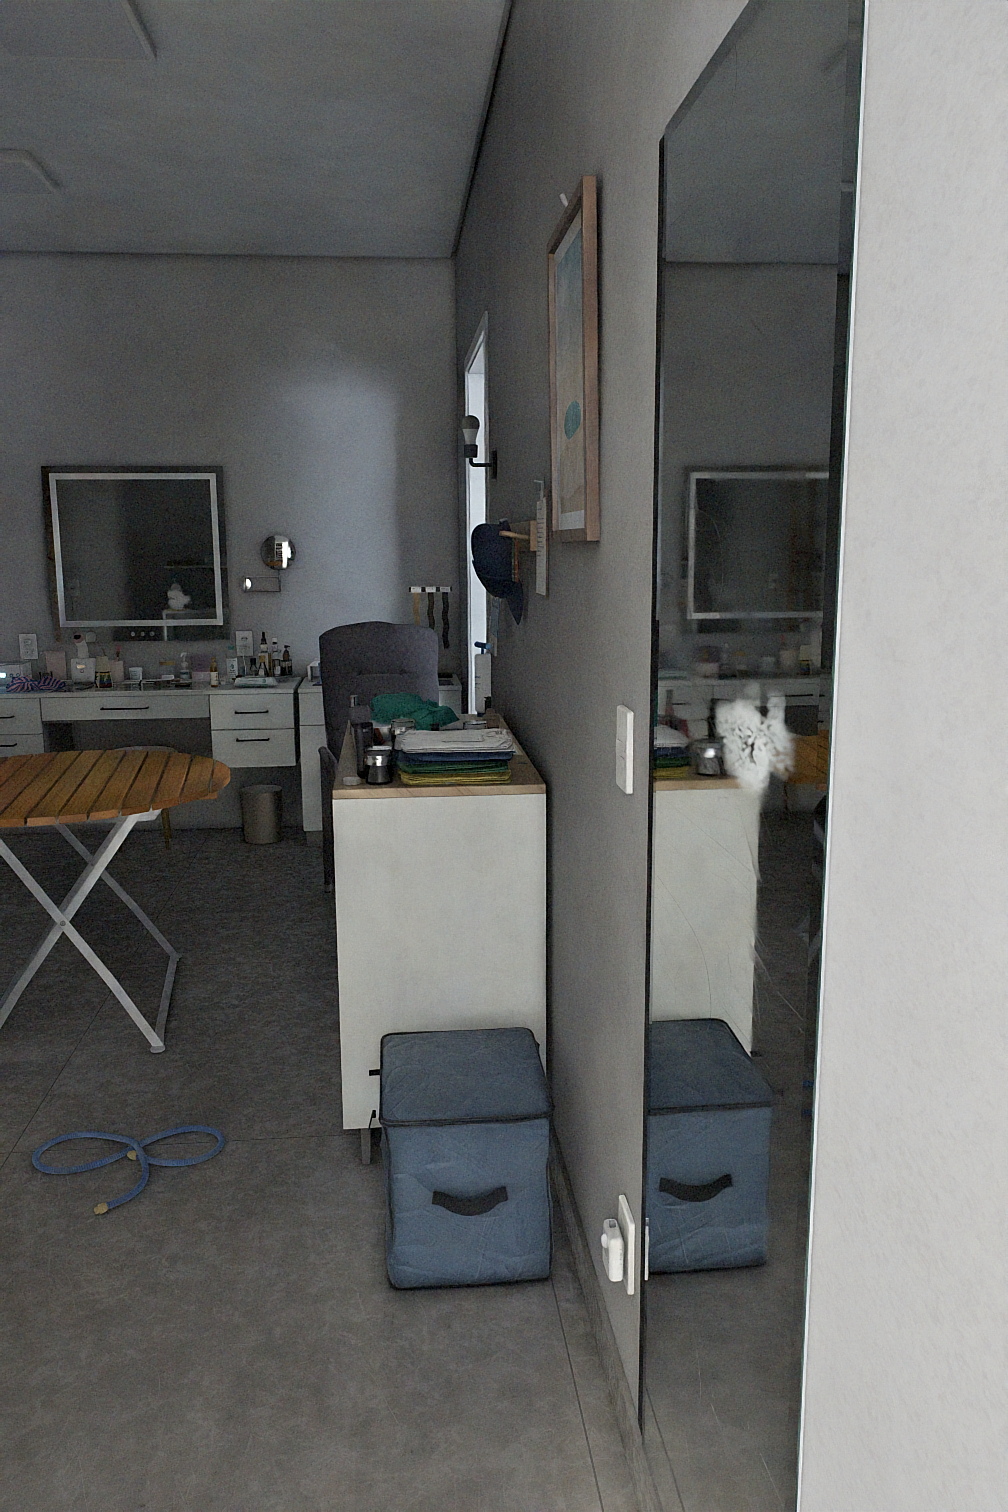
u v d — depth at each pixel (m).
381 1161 2.638
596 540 1.879
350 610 5.649
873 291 0.808
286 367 5.422
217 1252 2.303
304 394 5.451
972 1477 0.705
